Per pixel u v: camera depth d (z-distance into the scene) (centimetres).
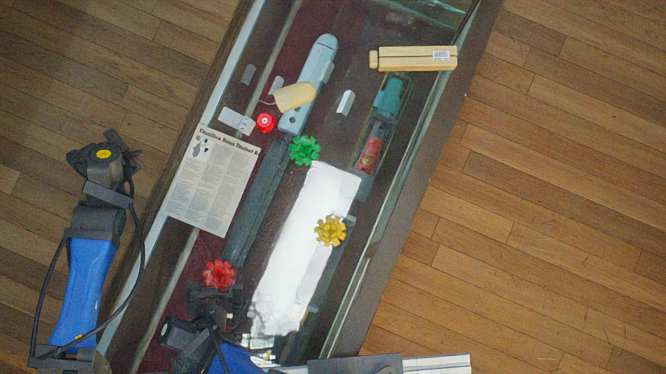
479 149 271.0
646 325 265.0
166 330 146.6
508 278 266.1
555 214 268.8
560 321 264.8
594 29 276.2
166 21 274.8
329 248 191.8
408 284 265.6
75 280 127.0
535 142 271.5
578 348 263.8
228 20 275.0
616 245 267.8
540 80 273.9
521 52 275.0
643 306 265.7
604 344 264.1
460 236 267.5
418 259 266.5
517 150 271.1
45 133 269.7
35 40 273.3
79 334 123.5
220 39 274.2
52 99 271.1
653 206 269.5
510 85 273.7
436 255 266.7
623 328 264.8
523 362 263.1
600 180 270.3
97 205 135.7
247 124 172.2
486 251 267.1
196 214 172.2
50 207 266.9
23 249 265.2
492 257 266.9
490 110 272.5
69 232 129.8
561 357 263.5
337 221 170.6
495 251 267.1
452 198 269.0
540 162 270.7
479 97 273.0
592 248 267.6
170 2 275.4
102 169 131.4
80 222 131.1
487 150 270.9
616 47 275.6
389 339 263.4
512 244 267.4
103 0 275.2
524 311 265.0
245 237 227.6
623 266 267.1
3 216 266.4
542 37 275.7
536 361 263.2
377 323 263.9
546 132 271.9
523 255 267.1
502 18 276.3
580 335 264.3
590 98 273.4
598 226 268.5
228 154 173.8
